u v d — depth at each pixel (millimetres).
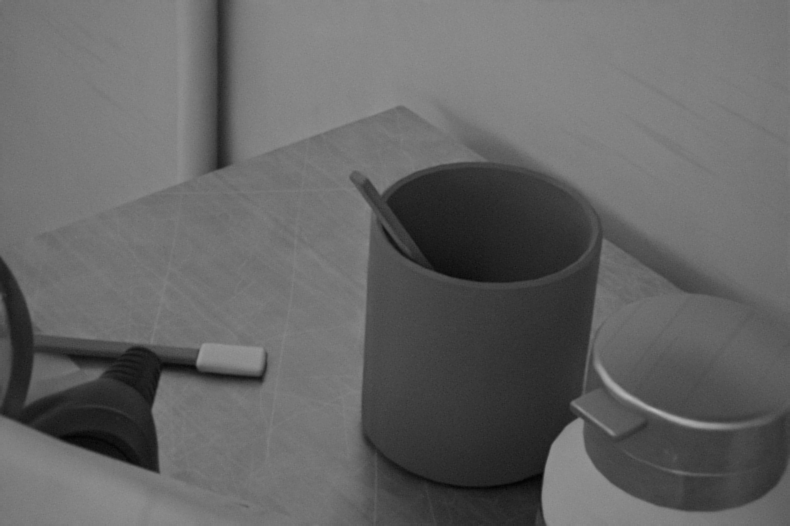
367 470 585
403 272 546
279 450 591
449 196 594
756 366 456
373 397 583
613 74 697
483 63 755
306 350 634
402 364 563
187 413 603
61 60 1051
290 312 651
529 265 604
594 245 555
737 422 441
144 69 978
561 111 727
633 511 459
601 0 688
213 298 655
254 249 681
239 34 893
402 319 555
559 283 543
